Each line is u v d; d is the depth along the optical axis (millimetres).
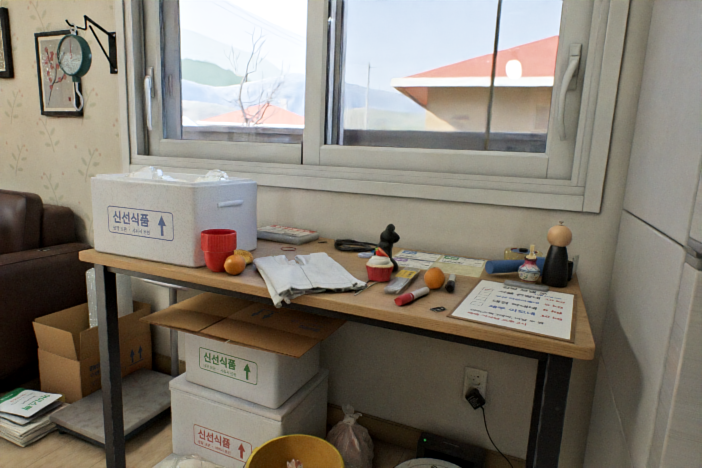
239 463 1411
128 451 1534
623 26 1168
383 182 1498
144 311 1950
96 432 1505
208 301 1533
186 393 1459
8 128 2278
